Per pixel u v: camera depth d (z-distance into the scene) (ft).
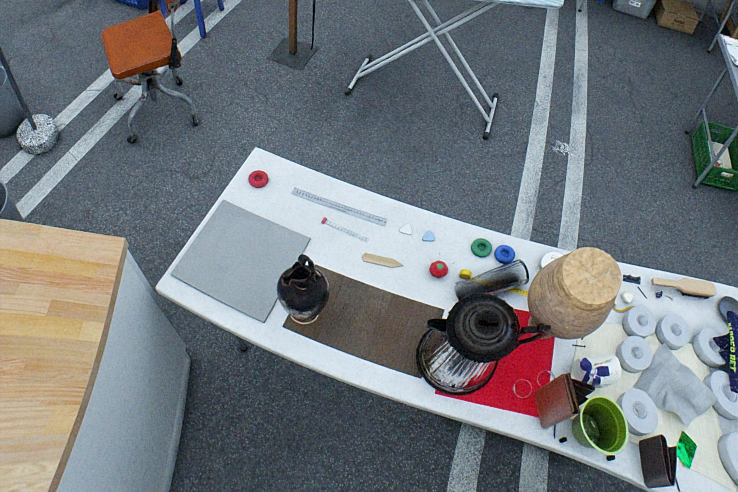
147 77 7.832
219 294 3.763
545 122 9.319
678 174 8.285
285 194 4.807
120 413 2.927
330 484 4.072
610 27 12.337
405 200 7.608
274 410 4.651
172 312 5.499
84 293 3.004
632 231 7.221
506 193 7.859
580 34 11.928
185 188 7.242
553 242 7.066
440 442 4.499
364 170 8.033
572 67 10.820
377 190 7.721
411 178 7.987
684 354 3.464
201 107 8.725
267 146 8.207
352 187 4.981
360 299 3.937
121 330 3.129
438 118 9.193
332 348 3.514
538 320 3.246
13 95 7.318
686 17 12.271
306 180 4.987
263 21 11.059
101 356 2.734
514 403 3.163
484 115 9.059
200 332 5.345
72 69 8.962
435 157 8.408
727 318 3.514
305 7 11.675
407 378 3.337
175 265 3.939
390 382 3.298
